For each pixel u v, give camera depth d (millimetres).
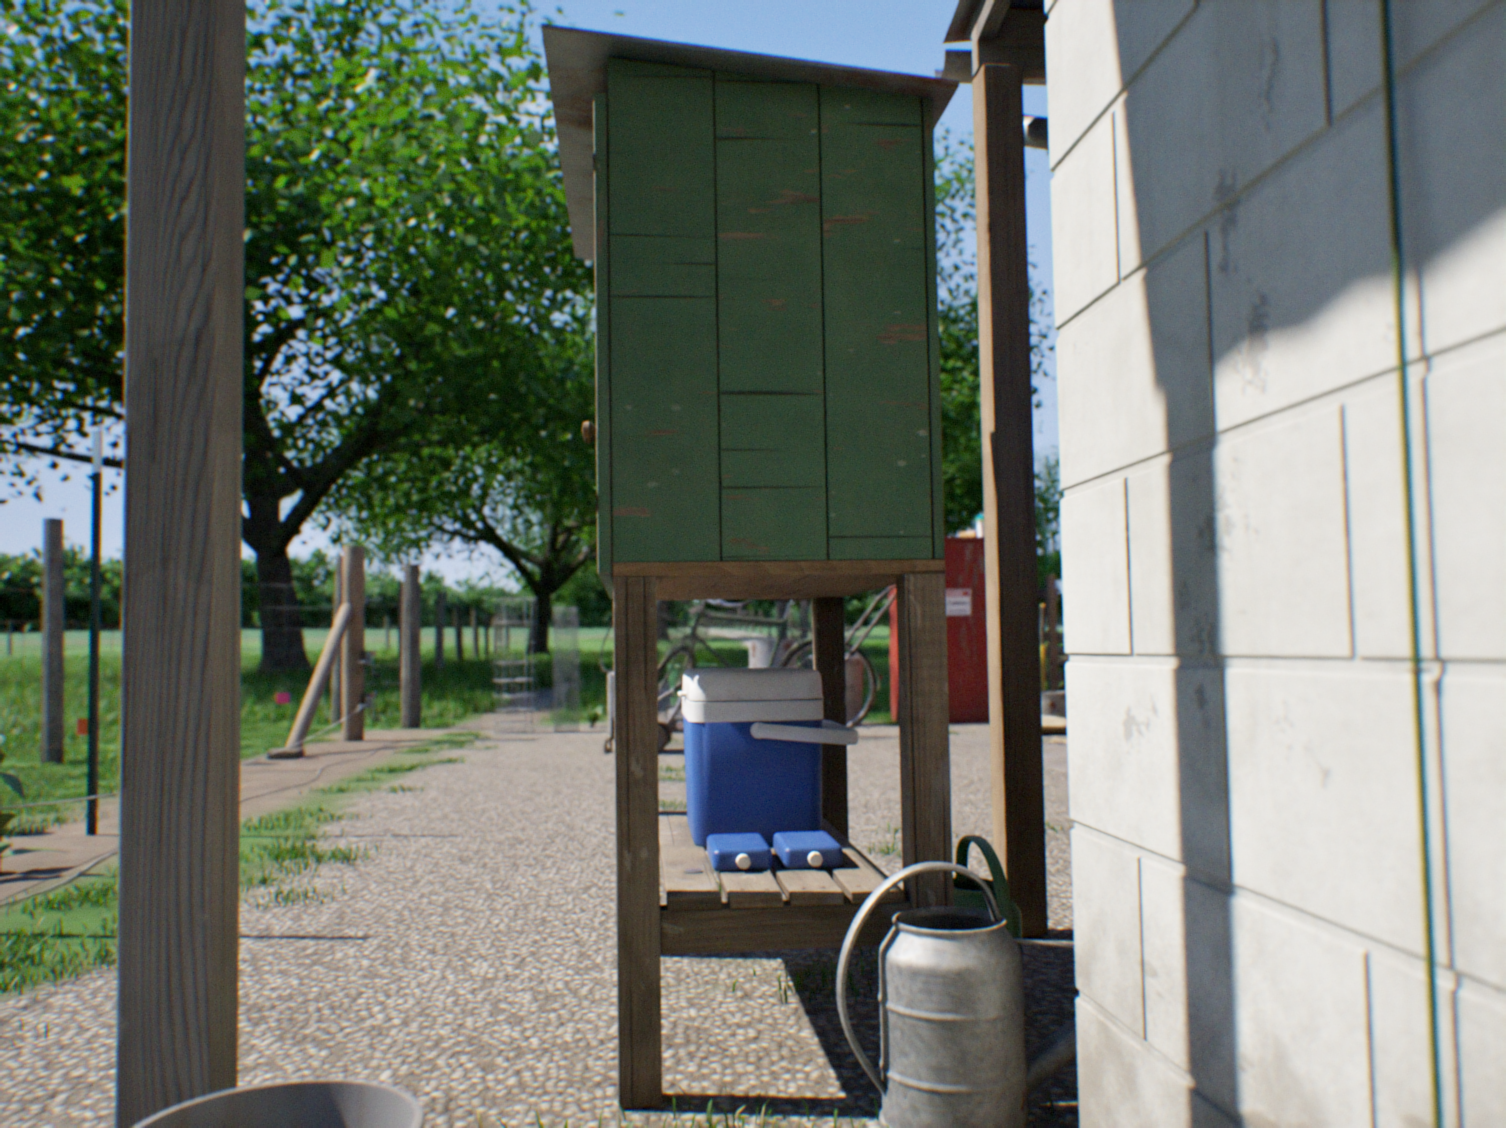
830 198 1755
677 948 1681
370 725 10033
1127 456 1298
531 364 14457
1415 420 821
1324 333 928
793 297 1741
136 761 1208
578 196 2302
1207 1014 1129
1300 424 962
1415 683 800
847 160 1760
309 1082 1108
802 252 1746
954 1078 1484
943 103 1789
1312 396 945
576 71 1797
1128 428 1295
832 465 1732
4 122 14302
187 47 1254
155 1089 1192
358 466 18893
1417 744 798
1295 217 966
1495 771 747
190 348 1236
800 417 1732
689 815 2258
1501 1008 747
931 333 1757
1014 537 2629
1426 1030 817
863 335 1747
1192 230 1149
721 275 1734
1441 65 791
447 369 14411
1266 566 1016
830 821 2542
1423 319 812
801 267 1745
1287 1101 991
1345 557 903
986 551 2698
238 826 1292
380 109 14330
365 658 8527
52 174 16808
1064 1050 1570
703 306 1729
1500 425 740
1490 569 750
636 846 1676
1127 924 1311
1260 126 1017
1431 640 807
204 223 1245
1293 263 970
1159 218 1212
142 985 1196
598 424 1707
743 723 2104
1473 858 768
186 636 1220
